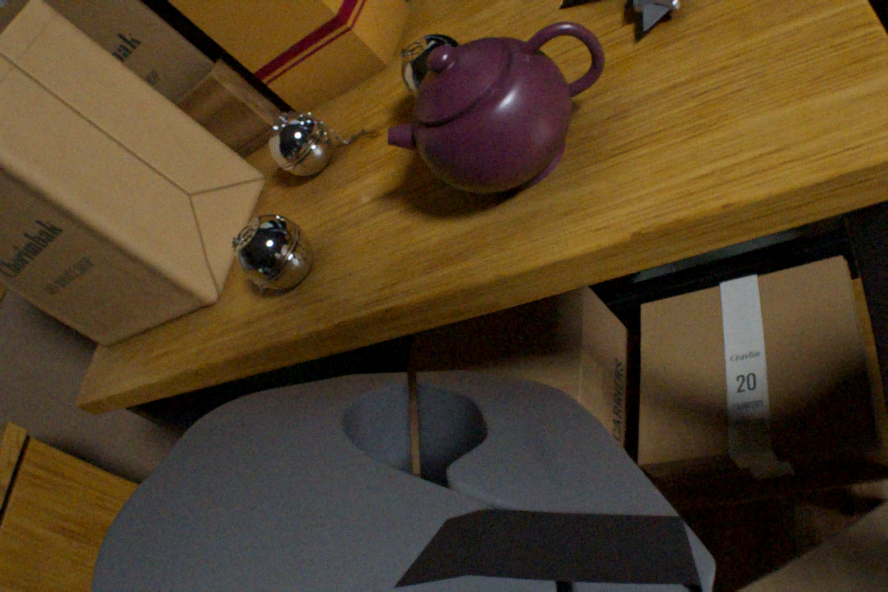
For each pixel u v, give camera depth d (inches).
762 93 10.99
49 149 17.07
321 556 2.27
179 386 21.42
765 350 29.87
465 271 13.76
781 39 11.31
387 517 2.57
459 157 12.43
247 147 26.58
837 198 9.65
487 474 2.95
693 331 33.15
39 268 21.28
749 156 10.51
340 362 46.21
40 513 27.98
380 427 4.62
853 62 9.91
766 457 28.01
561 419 3.61
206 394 54.61
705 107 11.75
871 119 9.16
